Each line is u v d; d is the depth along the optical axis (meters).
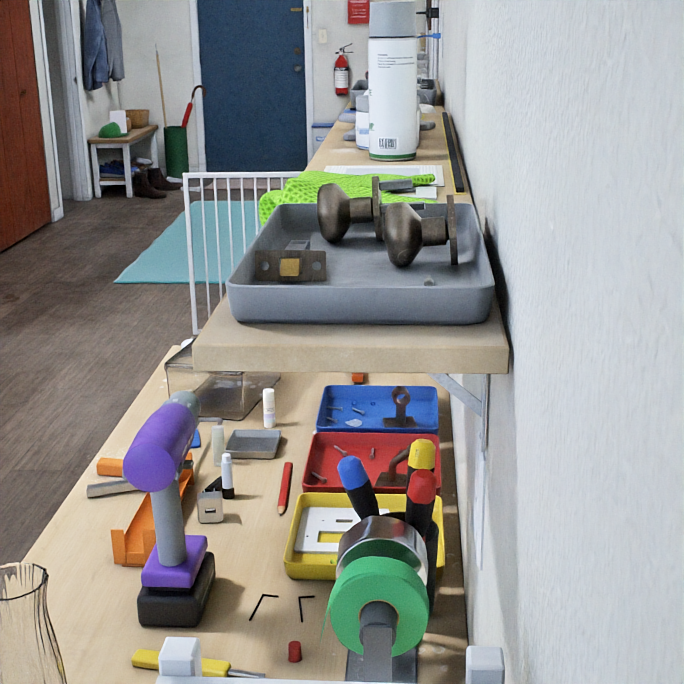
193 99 9.043
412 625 1.047
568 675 0.428
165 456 1.135
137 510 1.475
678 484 0.252
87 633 1.233
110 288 5.756
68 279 5.954
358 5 8.644
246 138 9.121
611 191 0.342
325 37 8.787
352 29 8.754
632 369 0.306
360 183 1.213
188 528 1.473
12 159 6.738
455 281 0.820
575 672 0.409
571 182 0.431
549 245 0.501
